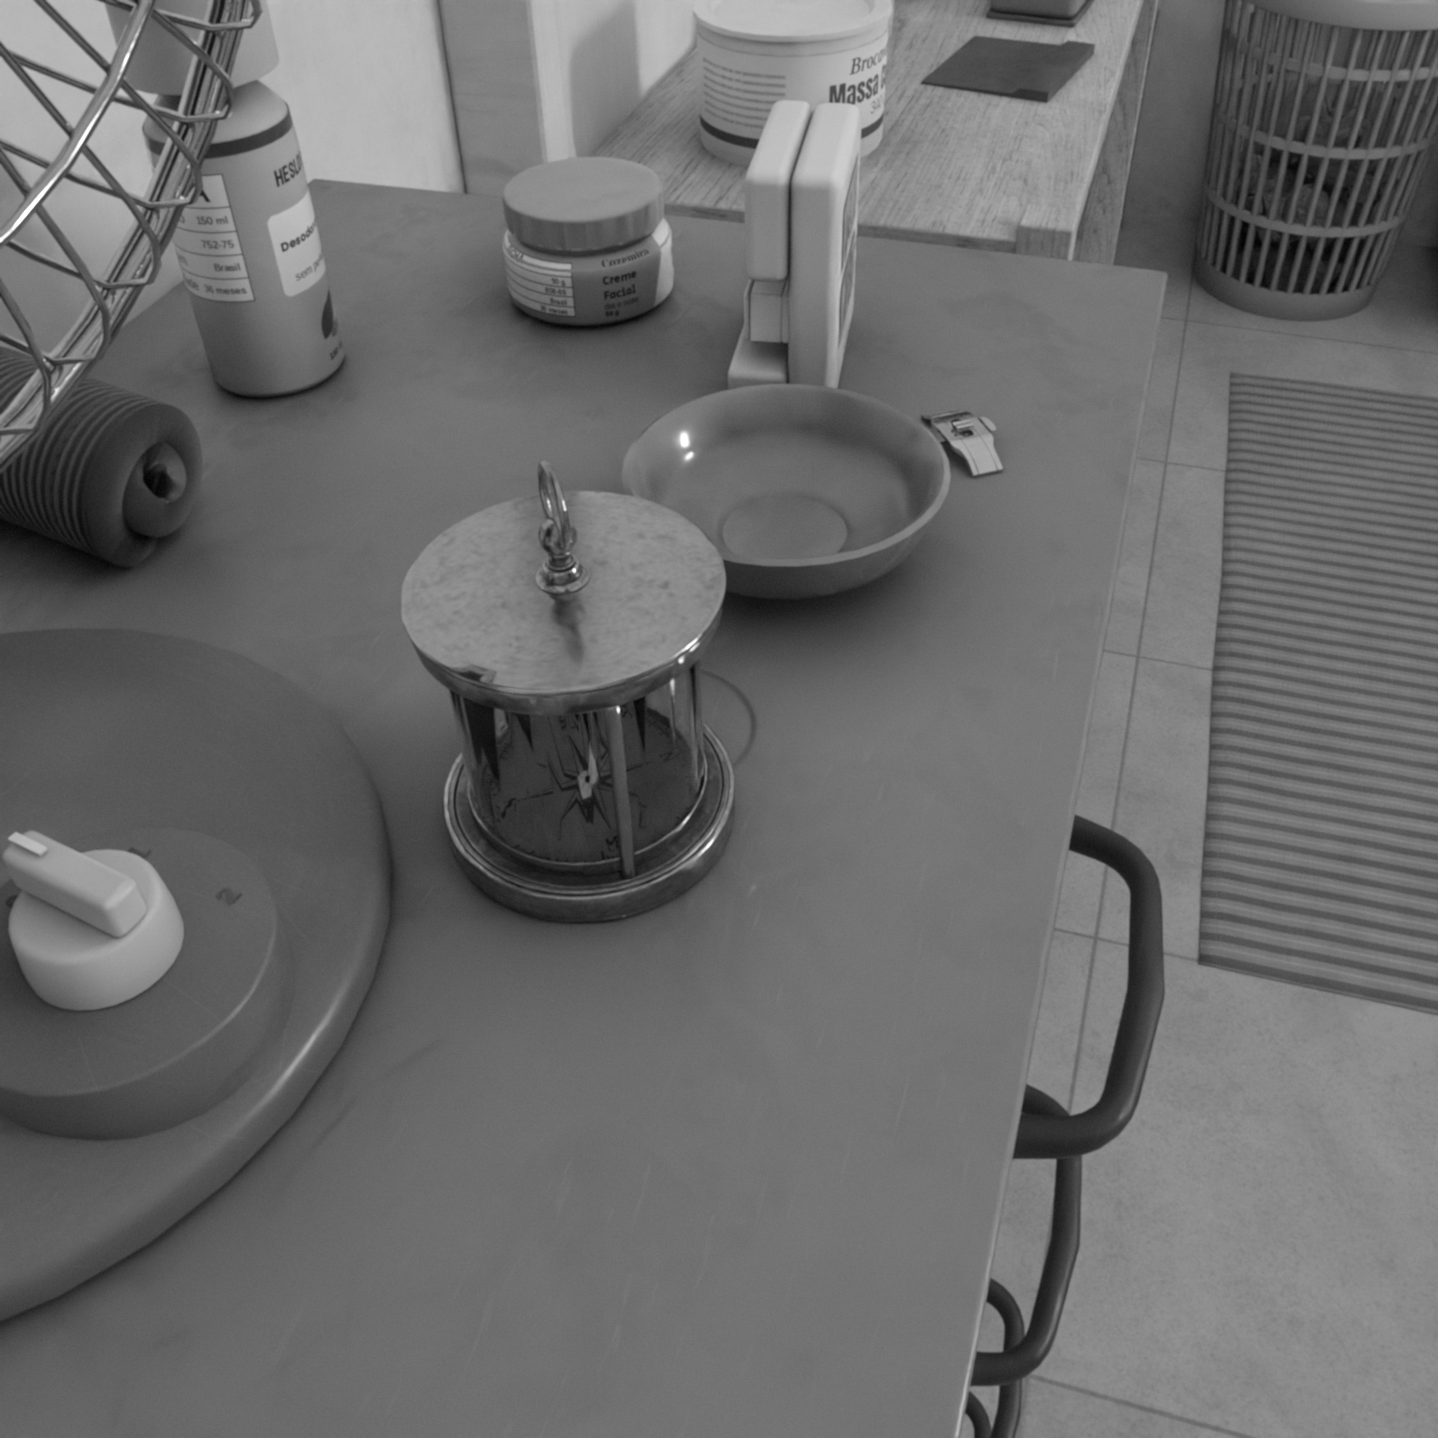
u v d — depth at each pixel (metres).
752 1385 0.256
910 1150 0.290
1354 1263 1.140
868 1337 0.262
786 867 0.347
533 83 0.797
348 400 0.519
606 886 0.331
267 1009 0.287
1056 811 0.359
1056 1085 1.272
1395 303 2.355
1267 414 2.092
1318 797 1.518
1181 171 2.563
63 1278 0.265
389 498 0.471
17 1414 0.254
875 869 0.346
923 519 0.401
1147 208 2.628
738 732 0.383
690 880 0.340
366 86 0.732
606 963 0.327
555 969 0.326
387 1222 0.281
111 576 0.443
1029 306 0.559
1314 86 2.398
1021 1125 0.396
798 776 0.370
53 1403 0.256
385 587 0.435
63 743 0.338
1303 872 1.440
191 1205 0.279
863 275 0.583
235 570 0.443
